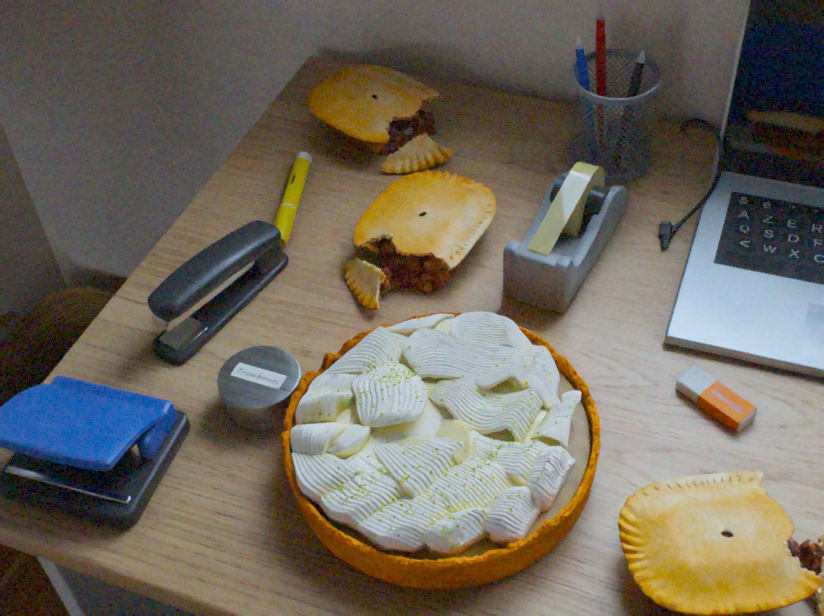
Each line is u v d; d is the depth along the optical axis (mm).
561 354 901
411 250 943
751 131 1001
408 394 809
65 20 1367
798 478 808
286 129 1129
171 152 1467
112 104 1444
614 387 875
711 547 727
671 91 1111
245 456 845
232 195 1061
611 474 818
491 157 1082
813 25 938
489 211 980
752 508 747
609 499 803
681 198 1027
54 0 1350
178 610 1213
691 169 1055
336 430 789
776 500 796
